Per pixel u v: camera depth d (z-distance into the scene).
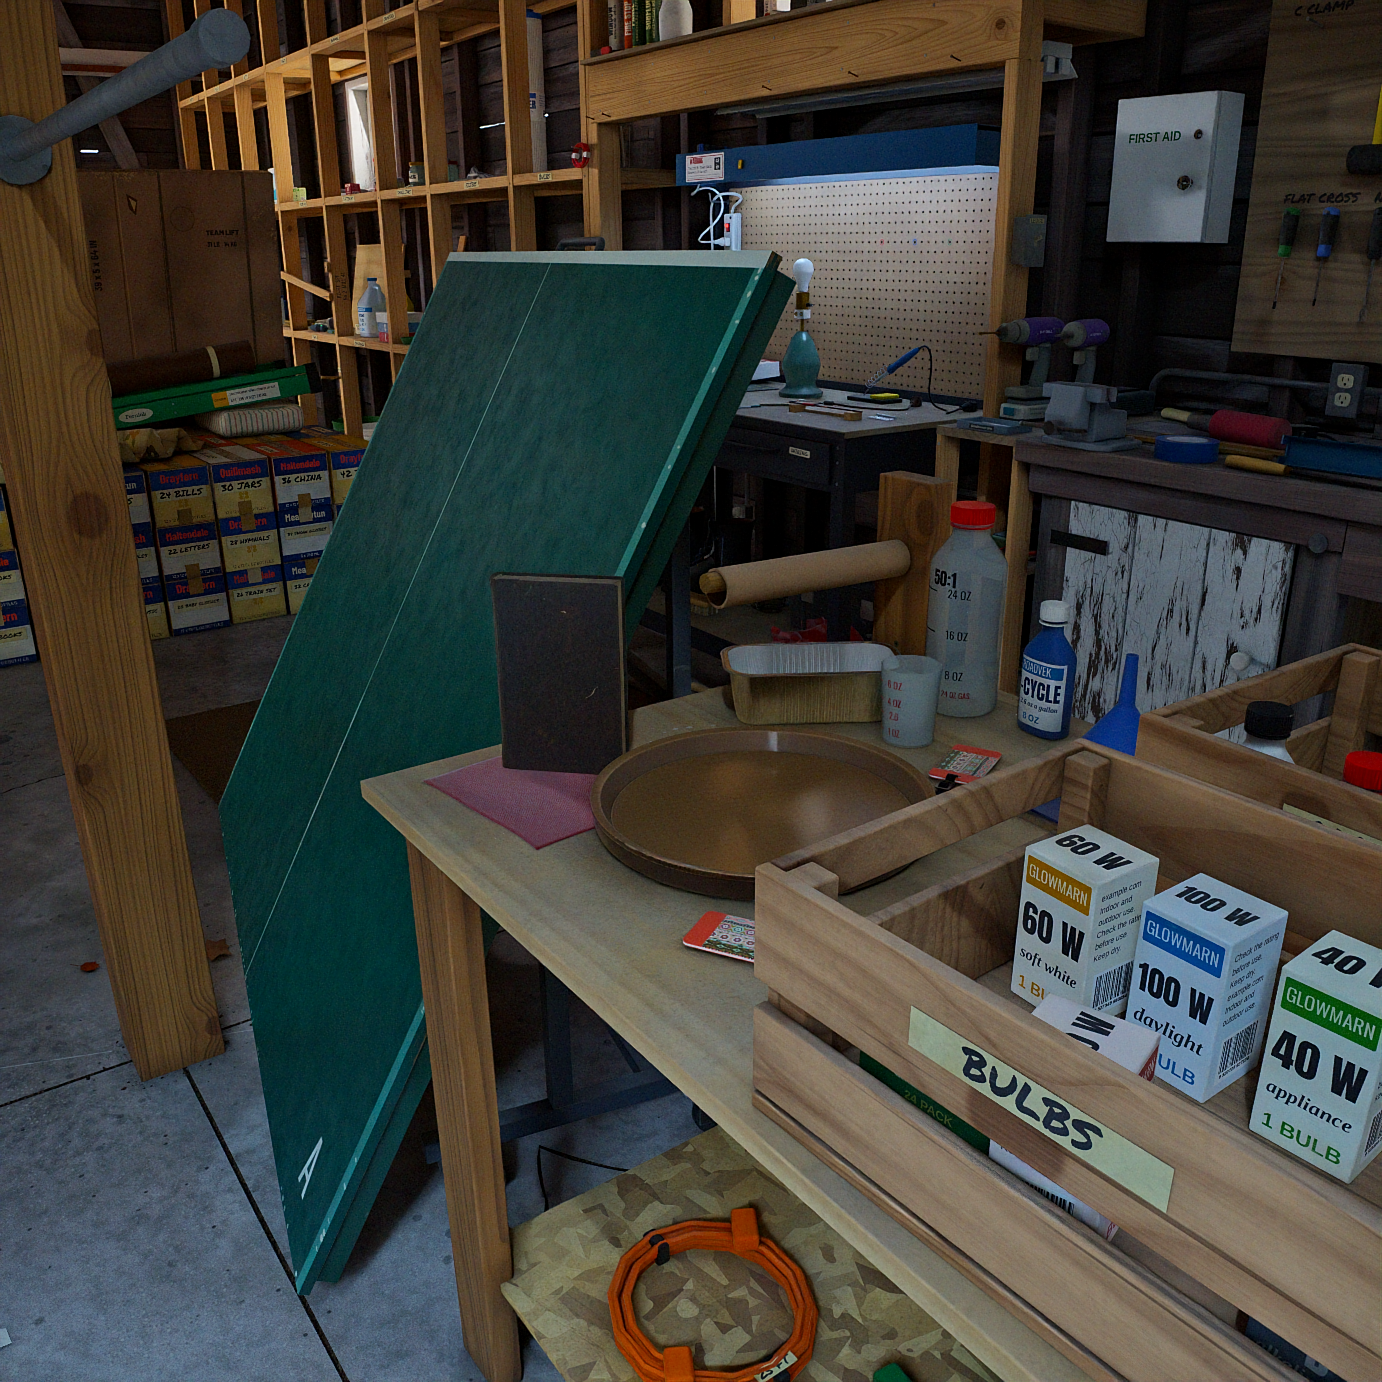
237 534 4.272
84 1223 1.657
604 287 1.681
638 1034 0.819
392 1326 1.501
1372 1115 0.646
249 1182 1.738
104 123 7.575
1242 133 2.732
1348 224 2.482
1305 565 2.112
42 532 1.635
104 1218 1.667
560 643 1.170
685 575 1.625
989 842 1.073
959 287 3.109
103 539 1.685
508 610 1.168
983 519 1.292
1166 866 0.816
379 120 5.269
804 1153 0.705
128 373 4.580
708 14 4.136
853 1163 0.673
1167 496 2.287
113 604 1.718
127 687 1.763
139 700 1.778
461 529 1.873
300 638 2.587
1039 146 3.186
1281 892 0.750
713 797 1.142
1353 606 2.272
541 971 1.621
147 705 1.788
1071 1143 0.535
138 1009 1.911
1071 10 2.605
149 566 4.125
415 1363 1.450
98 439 1.645
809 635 3.301
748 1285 1.357
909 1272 0.622
